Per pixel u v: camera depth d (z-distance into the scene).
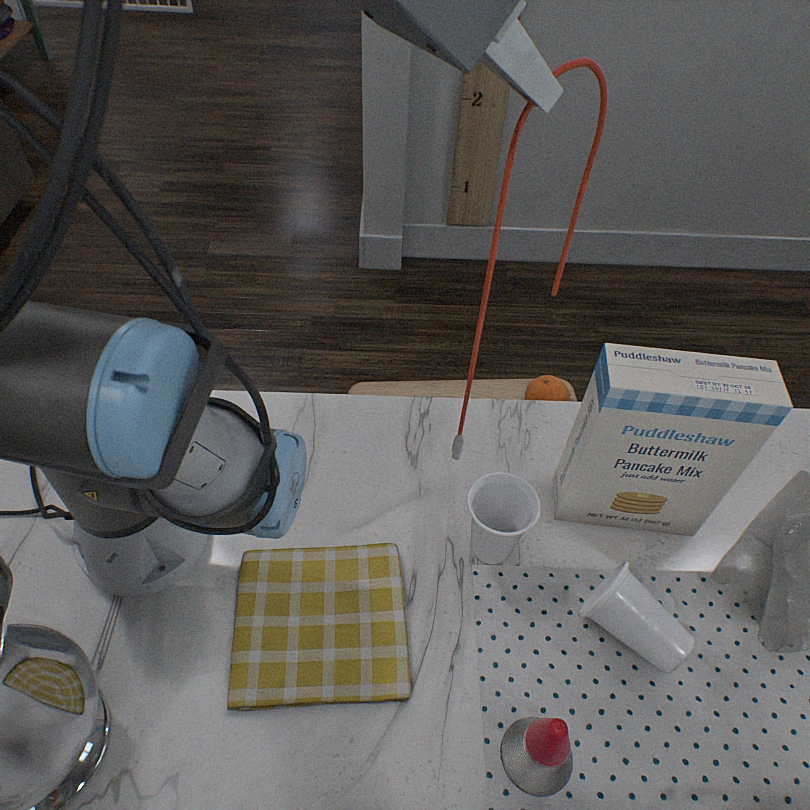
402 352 2.157
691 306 2.361
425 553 0.672
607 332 2.255
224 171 2.849
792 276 2.498
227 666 0.592
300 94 3.357
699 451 0.589
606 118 2.093
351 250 2.509
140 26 3.866
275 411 0.789
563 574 0.661
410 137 2.149
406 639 0.603
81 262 2.406
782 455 0.772
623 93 2.032
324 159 2.944
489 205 2.318
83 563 0.628
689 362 0.562
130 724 0.558
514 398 1.176
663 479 0.627
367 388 1.180
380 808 0.524
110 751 0.544
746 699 0.588
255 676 0.576
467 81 1.991
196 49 3.678
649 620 0.579
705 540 0.693
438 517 0.701
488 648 0.610
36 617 0.615
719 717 0.577
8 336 0.280
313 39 3.827
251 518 0.503
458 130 2.109
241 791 0.528
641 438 0.585
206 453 0.398
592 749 0.557
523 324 2.267
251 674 0.576
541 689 0.587
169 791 0.526
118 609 0.623
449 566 0.664
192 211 2.643
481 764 0.547
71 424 0.274
